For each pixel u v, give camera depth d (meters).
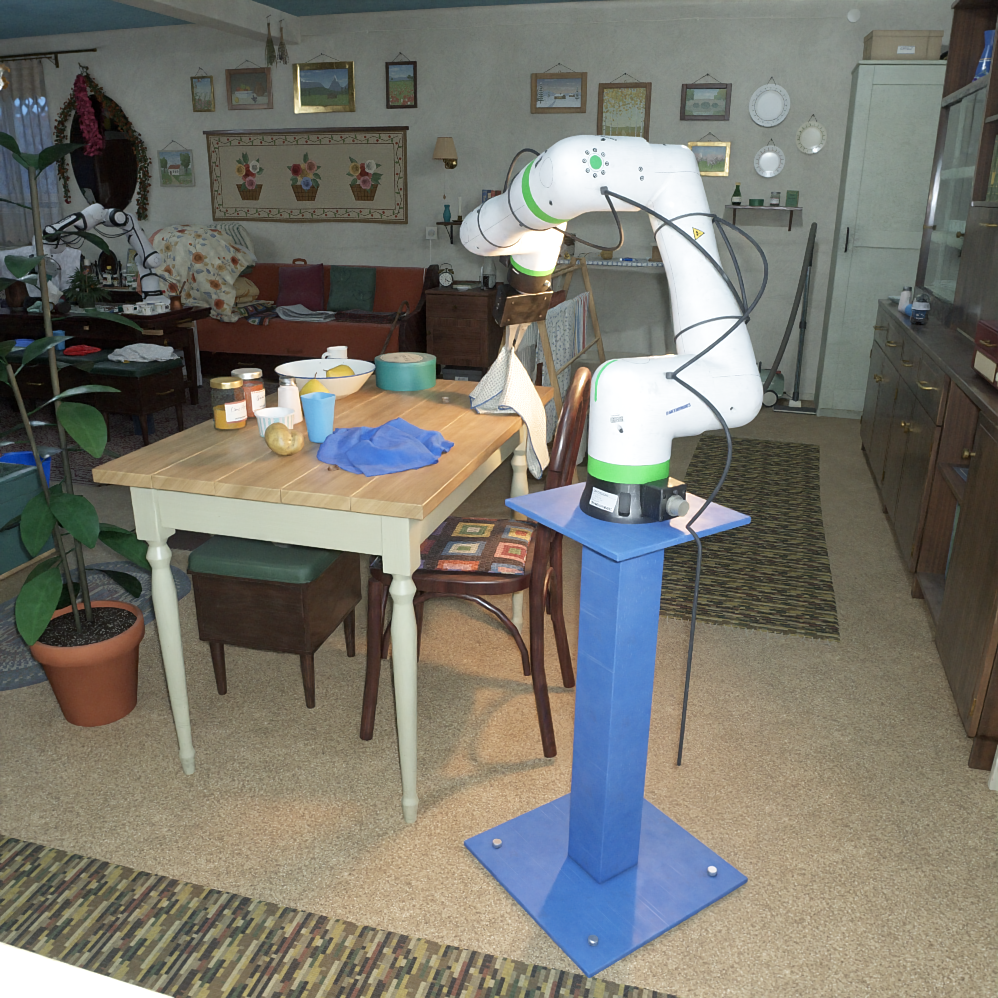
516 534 2.137
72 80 6.427
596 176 1.438
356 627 2.701
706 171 5.424
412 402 2.263
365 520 1.644
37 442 4.591
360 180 6.065
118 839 1.801
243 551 2.186
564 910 1.619
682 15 5.184
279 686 2.376
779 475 4.168
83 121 6.419
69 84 6.444
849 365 5.132
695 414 1.402
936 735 2.177
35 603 1.959
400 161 5.942
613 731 1.566
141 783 1.975
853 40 4.977
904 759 2.084
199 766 2.039
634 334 5.896
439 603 2.863
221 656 2.290
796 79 5.128
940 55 4.703
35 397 4.793
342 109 5.926
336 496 1.579
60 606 2.232
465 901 1.660
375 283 6.093
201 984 1.464
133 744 2.115
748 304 5.628
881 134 4.692
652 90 5.369
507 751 2.112
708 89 5.272
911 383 3.244
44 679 2.381
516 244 1.879
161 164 6.440
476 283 5.976
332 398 1.875
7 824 1.833
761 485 4.024
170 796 1.935
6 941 1.534
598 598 1.517
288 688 2.367
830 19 4.975
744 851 1.791
